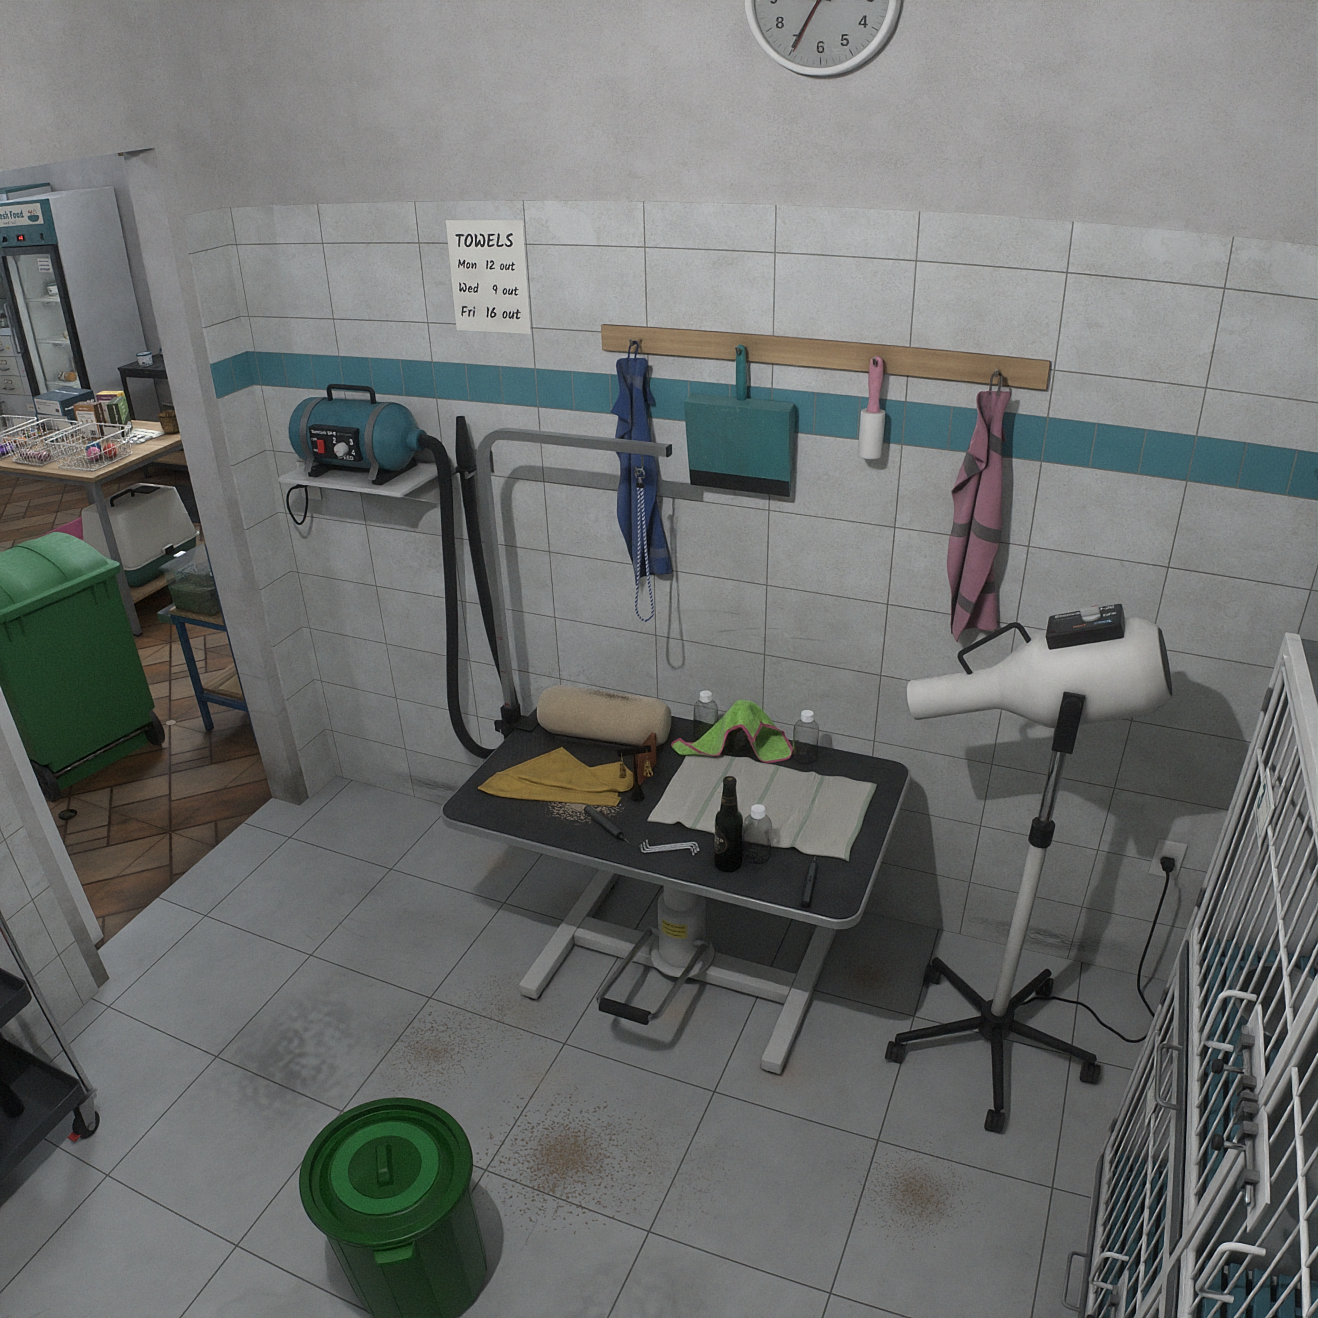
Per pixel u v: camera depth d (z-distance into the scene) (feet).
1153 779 7.914
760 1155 7.482
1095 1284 5.277
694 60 6.656
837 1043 8.380
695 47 6.610
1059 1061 8.107
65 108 6.977
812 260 7.013
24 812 7.915
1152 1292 4.259
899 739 8.644
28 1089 7.403
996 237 6.481
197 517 18.909
